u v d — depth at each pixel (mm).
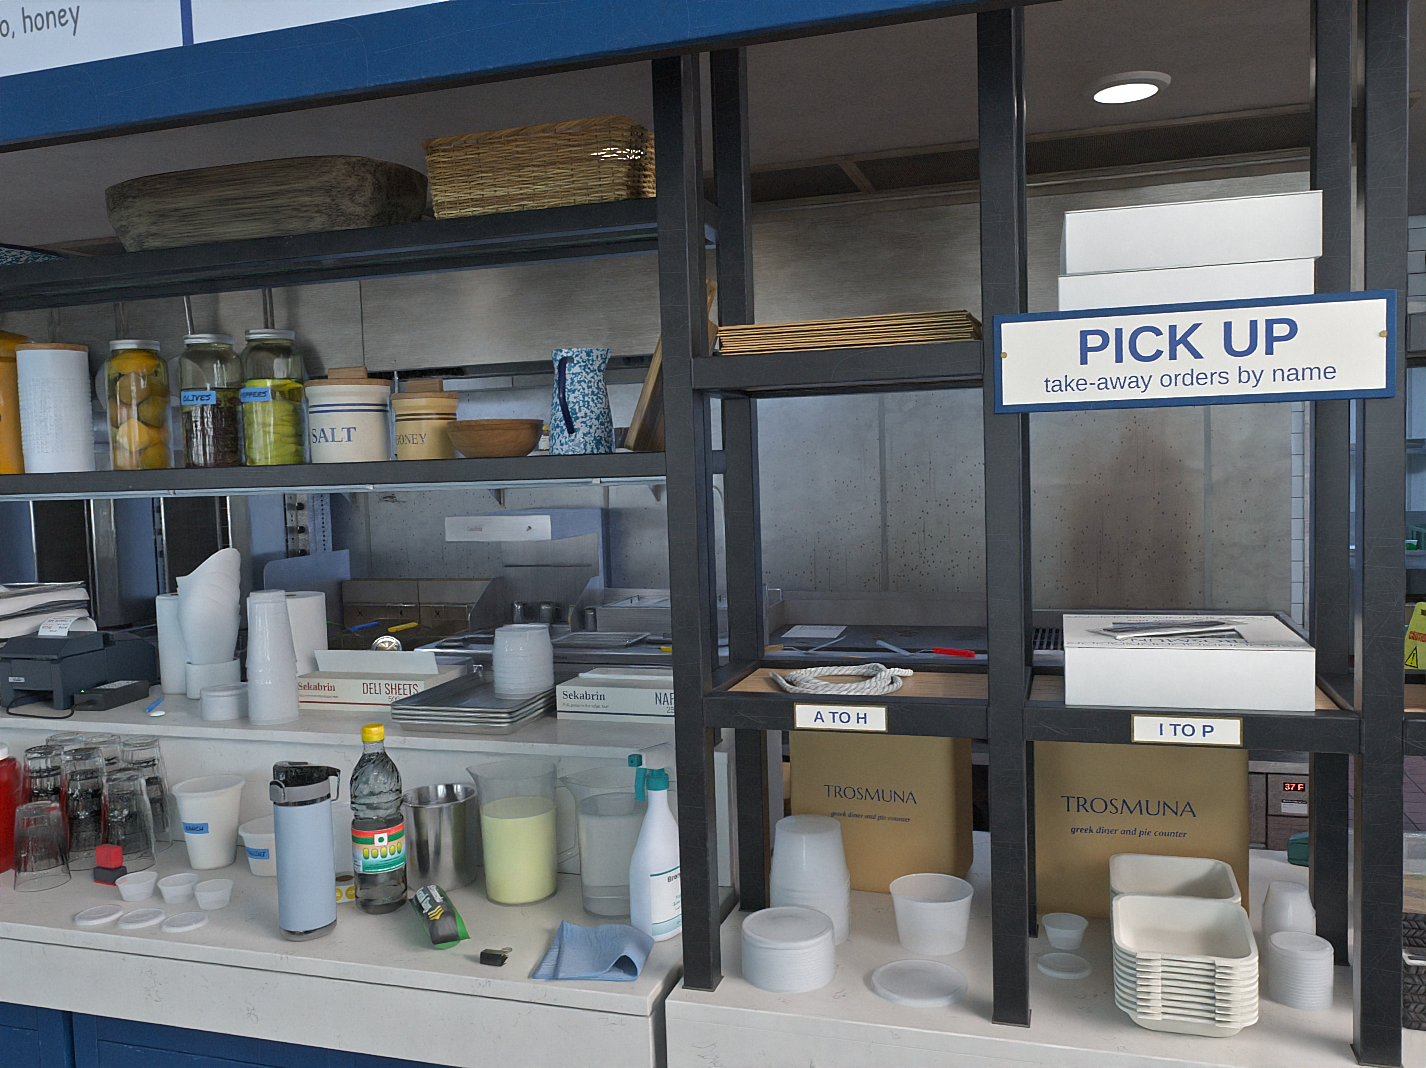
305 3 1253
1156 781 1618
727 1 1103
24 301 2465
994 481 1319
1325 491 1452
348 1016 1603
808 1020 1397
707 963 1469
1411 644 6848
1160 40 2226
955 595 4523
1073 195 3228
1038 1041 1320
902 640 4203
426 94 2406
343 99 1261
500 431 1973
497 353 3795
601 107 2533
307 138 2695
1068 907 1665
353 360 3960
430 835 1828
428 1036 1566
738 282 1659
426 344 3871
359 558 5481
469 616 4784
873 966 1527
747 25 1099
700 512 1442
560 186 1850
